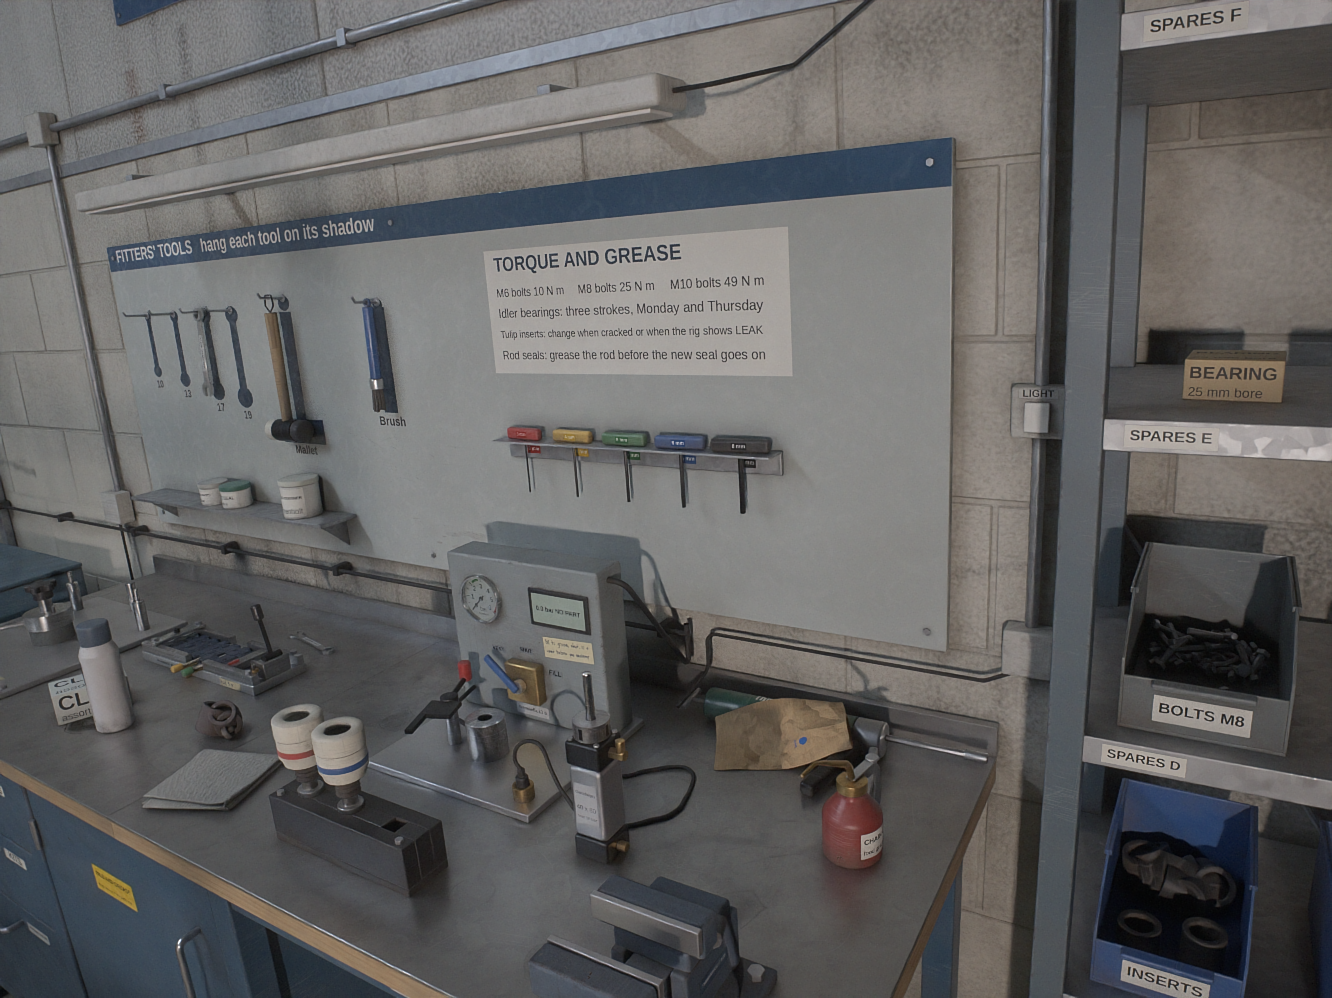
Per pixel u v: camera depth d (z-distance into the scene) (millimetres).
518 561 1472
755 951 1005
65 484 2747
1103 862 1165
